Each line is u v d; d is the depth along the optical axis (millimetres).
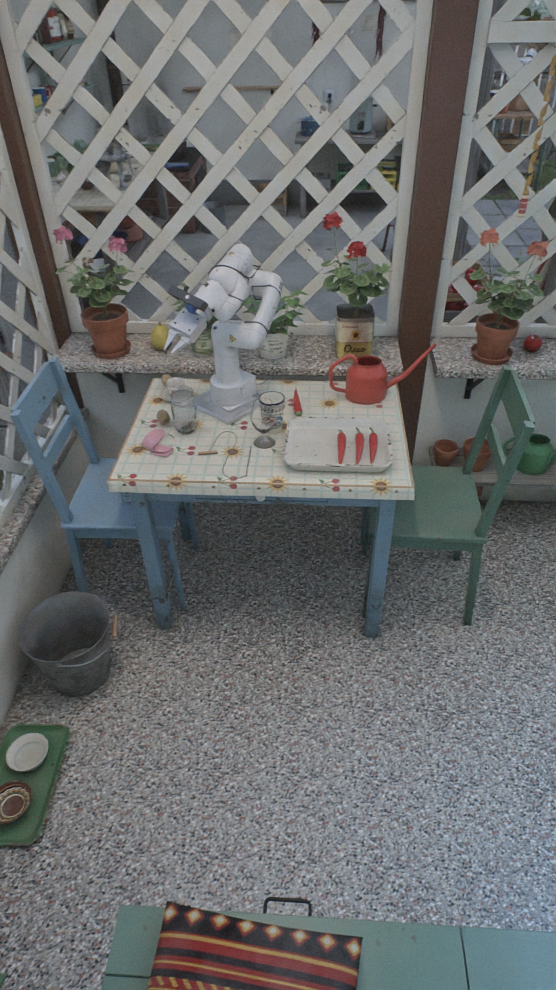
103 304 2188
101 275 4516
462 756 1950
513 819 1802
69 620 2208
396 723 2040
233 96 2003
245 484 1833
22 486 2247
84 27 1912
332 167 6496
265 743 1993
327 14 1857
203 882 1688
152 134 6213
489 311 2400
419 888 1669
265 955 1114
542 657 2228
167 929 1162
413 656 2240
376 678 2172
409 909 1632
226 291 1908
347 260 2118
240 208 6677
